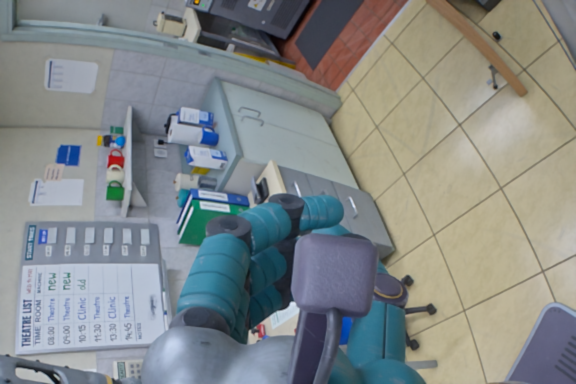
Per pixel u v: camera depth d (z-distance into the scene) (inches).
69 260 57.55
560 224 36.12
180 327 5.58
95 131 68.04
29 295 52.87
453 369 58.24
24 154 58.75
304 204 8.62
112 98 60.92
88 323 56.43
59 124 63.25
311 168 63.44
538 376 35.27
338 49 68.20
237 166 57.56
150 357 5.66
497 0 29.68
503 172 42.40
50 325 53.42
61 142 63.39
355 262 2.72
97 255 60.17
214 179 62.62
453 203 52.74
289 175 57.49
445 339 59.27
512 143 39.32
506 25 31.23
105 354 57.08
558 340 32.35
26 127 60.34
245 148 56.84
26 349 50.72
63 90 54.63
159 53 52.19
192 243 69.00
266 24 77.28
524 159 38.40
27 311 52.14
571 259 35.78
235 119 58.71
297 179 58.09
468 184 48.99
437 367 61.54
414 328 65.76
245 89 64.30
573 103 28.04
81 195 62.33
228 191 64.15
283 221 8.35
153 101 64.82
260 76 62.35
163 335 5.67
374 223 64.60
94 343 56.06
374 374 5.80
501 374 49.29
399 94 56.60
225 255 7.04
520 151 38.56
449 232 54.88
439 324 60.14
